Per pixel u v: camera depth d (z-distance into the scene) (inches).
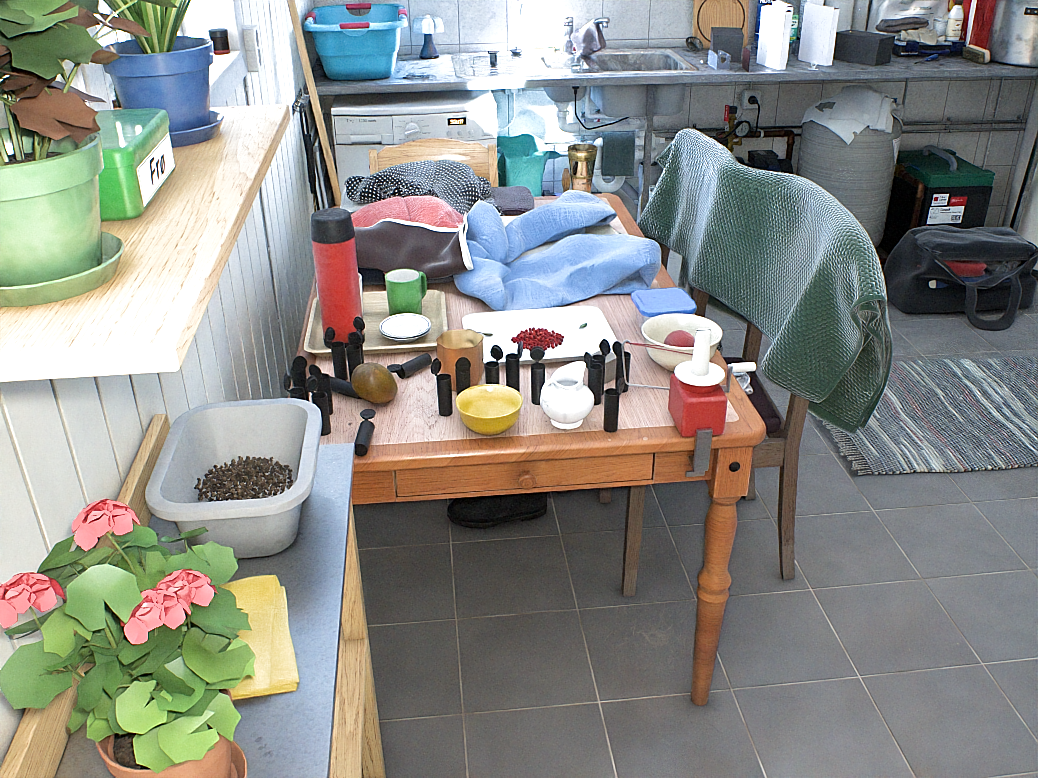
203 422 51.06
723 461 67.95
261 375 87.69
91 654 29.78
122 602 27.22
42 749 34.08
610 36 155.99
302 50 109.83
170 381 57.15
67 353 22.23
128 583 27.62
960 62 145.35
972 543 99.94
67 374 22.48
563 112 148.51
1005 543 99.85
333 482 51.85
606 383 72.77
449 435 66.42
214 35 80.19
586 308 83.18
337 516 49.15
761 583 94.93
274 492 47.59
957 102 167.61
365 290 89.05
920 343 141.51
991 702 80.88
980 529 102.02
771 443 86.84
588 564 97.86
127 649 28.04
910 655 85.92
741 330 145.94
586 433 66.51
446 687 83.39
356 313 77.02
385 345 78.61
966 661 85.14
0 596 27.58
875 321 77.12
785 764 75.72
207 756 31.49
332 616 42.60
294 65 124.17
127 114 33.14
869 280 74.21
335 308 75.97
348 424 67.86
